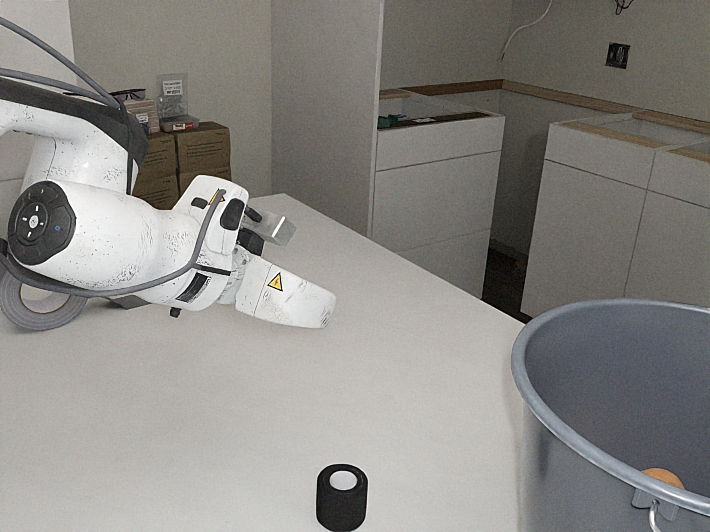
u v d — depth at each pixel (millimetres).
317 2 2310
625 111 2906
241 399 971
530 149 3371
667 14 2696
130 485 805
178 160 2355
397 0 2872
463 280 2767
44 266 541
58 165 617
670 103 2763
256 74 2603
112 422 910
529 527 592
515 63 3333
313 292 668
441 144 2426
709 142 2347
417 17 2966
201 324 1161
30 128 546
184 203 672
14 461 833
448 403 984
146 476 820
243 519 765
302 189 2633
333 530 752
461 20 3122
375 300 1272
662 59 2750
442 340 1148
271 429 913
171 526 750
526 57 3275
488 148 2581
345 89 2288
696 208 2121
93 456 848
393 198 2378
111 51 2259
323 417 941
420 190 2443
